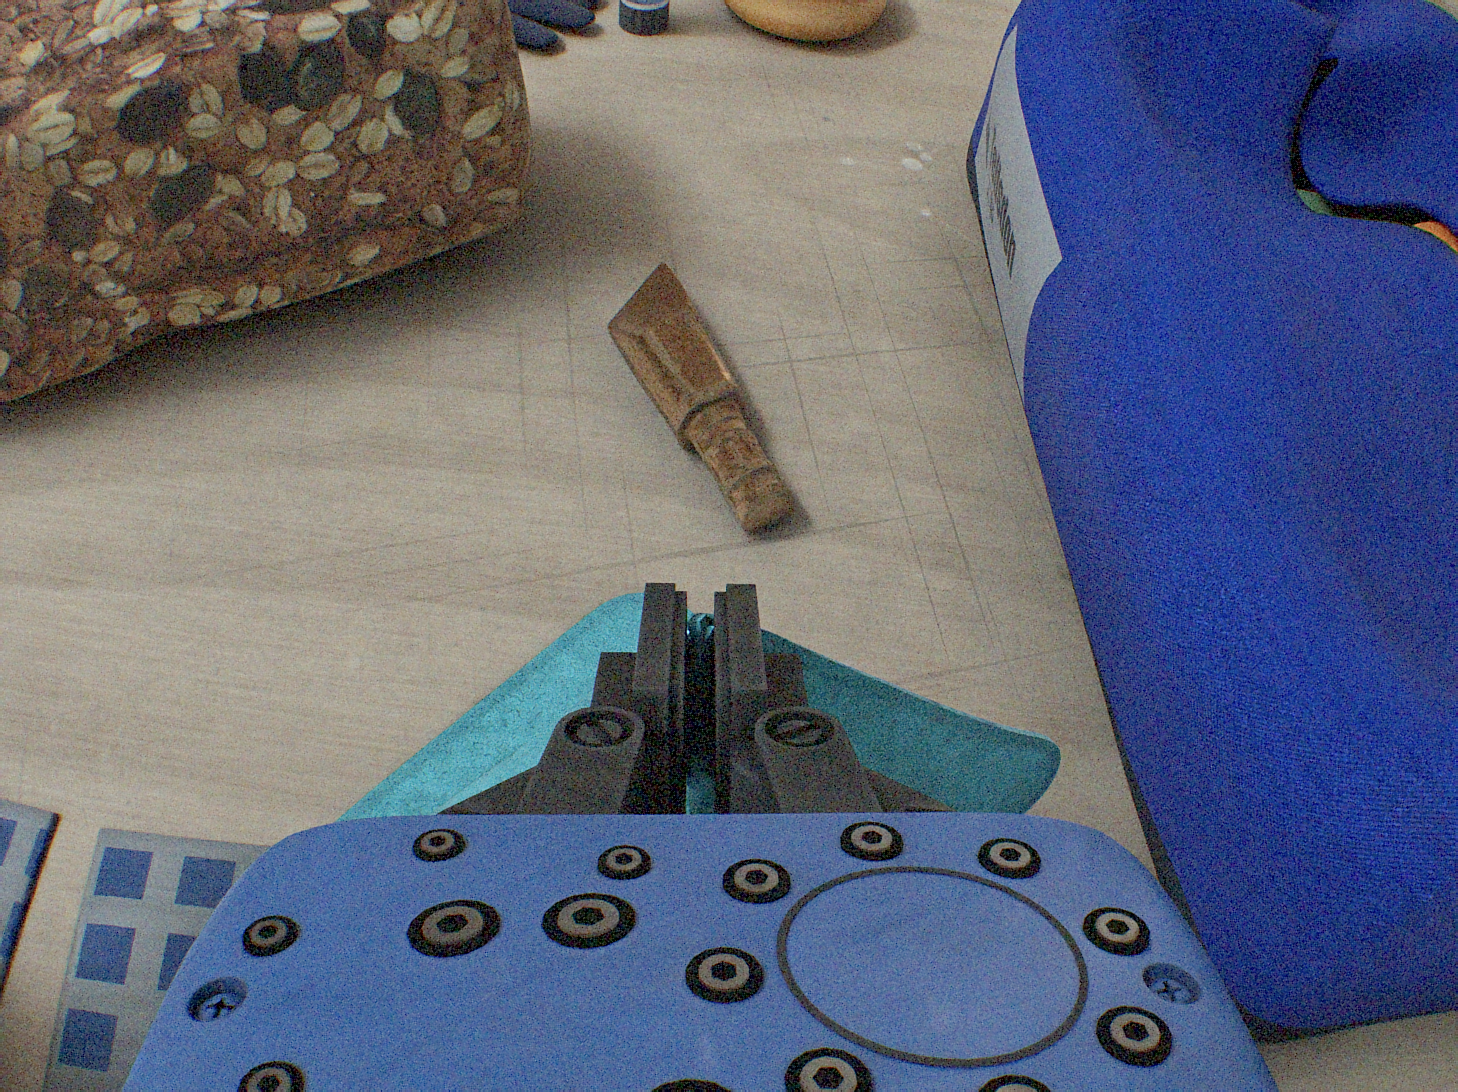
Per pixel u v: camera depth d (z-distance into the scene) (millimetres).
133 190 277
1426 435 299
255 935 83
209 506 316
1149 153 318
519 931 87
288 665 293
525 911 90
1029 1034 81
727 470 341
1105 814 318
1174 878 281
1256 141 400
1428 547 295
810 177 462
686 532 345
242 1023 74
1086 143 325
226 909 88
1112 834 314
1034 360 331
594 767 129
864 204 458
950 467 382
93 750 265
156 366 341
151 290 310
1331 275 302
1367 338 295
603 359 380
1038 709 334
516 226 411
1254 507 256
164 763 268
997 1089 74
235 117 277
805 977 85
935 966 88
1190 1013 86
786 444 374
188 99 264
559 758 130
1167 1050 80
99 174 267
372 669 298
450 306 381
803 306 414
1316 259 306
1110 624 293
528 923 89
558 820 107
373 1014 76
